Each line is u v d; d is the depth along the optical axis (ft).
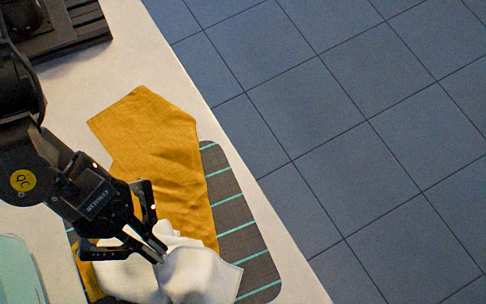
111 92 2.865
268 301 2.431
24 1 2.625
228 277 2.431
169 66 2.931
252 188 2.652
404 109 5.772
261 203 2.622
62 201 1.871
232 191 2.639
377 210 5.321
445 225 5.263
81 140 2.752
